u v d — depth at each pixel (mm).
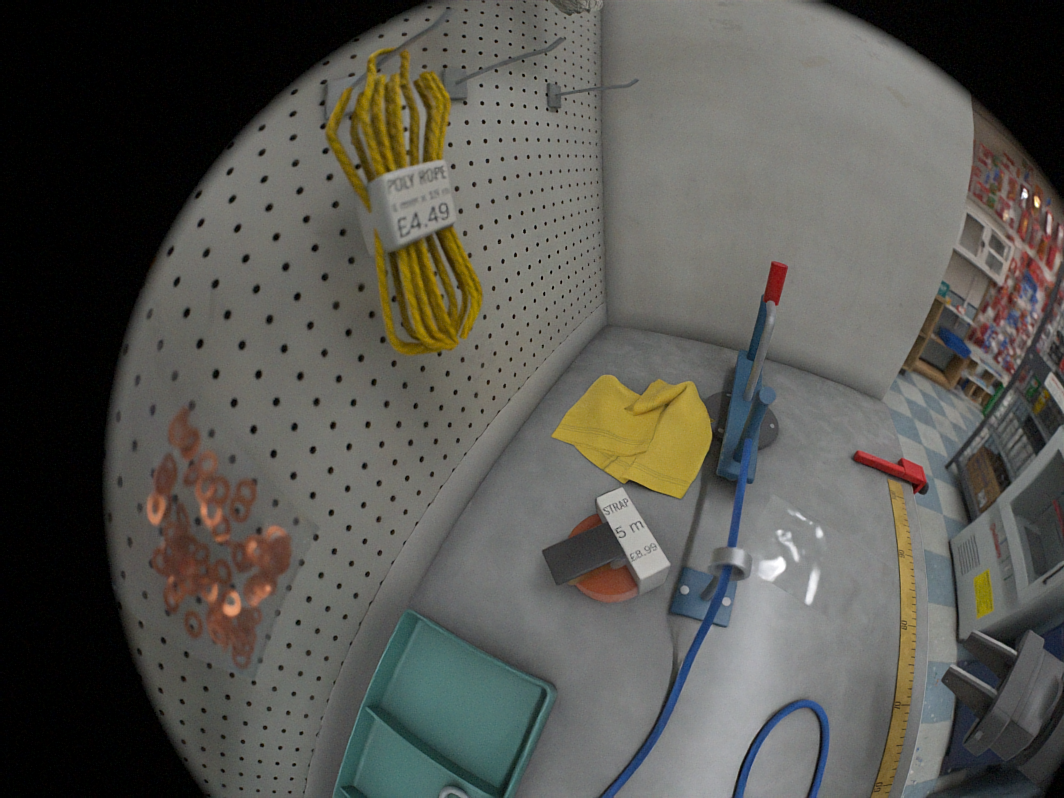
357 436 200
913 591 288
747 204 359
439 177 108
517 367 398
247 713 72
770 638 279
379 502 240
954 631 907
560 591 311
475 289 187
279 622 134
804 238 368
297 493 152
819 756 199
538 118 196
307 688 151
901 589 292
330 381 160
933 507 1333
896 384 2045
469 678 250
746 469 295
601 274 533
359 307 160
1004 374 1662
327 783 131
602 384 460
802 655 265
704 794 191
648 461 394
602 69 194
